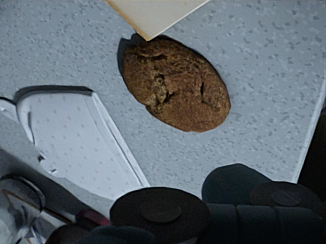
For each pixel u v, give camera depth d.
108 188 0.533
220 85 0.338
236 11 0.290
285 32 0.285
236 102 0.351
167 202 0.138
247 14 0.288
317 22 0.269
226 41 0.312
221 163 0.417
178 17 0.298
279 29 0.285
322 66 0.290
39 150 0.557
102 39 0.369
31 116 0.497
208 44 0.322
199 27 0.314
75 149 0.499
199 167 0.438
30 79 0.463
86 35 0.374
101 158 0.488
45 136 0.511
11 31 0.418
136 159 0.481
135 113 0.422
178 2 0.288
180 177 0.467
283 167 0.381
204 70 0.332
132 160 0.480
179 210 0.134
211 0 0.293
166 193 0.143
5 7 0.396
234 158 0.403
